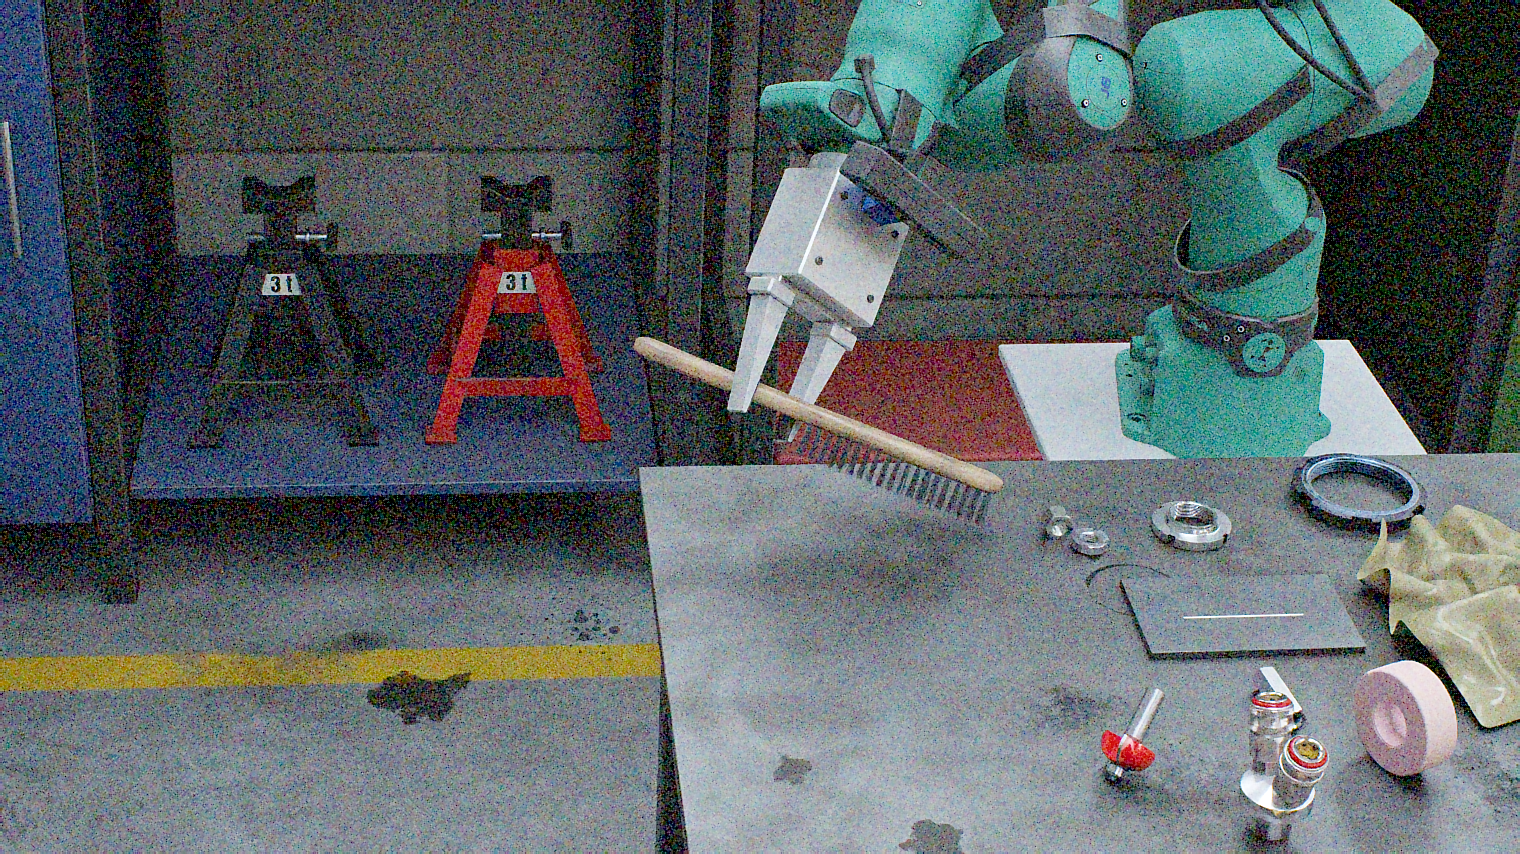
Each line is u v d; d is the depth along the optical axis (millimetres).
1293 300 2050
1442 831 1501
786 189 1780
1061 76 1754
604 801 2846
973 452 3348
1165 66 1939
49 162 2819
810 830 1475
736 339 3860
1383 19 1972
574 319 3335
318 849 2746
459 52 3575
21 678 2996
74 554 3241
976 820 1491
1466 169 3286
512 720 2972
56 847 2725
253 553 3264
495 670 3060
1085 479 1851
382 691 3009
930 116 1788
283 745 2907
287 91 3575
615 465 3177
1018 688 1612
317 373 3353
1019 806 1504
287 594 3184
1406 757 1529
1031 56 1765
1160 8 3662
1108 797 1516
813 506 1799
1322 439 2162
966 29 1811
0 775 2830
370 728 2945
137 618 3120
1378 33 1966
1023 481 1844
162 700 2972
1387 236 3576
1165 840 1482
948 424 3411
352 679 3029
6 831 2744
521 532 3341
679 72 2871
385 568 3248
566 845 2773
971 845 1470
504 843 2771
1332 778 1543
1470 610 1635
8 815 2769
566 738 2946
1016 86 1770
